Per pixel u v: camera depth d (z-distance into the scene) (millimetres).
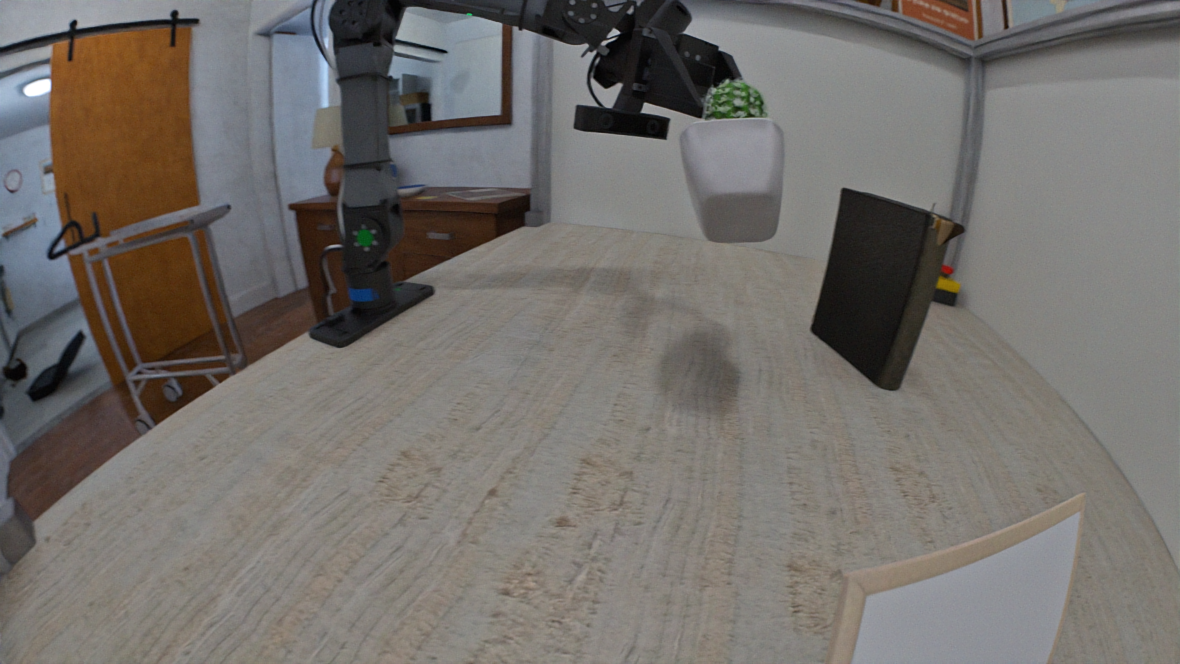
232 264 2171
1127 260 146
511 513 229
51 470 632
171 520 163
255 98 1921
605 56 382
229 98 1771
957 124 545
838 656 72
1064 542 60
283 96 2104
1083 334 242
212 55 1503
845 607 77
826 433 291
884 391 342
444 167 1652
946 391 331
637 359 405
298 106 2262
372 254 422
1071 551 57
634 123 426
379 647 138
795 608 158
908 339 315
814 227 799
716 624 158
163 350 1658
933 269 280
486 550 202
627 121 421
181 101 1401
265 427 273
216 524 176
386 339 429
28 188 1338
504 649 148
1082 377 235
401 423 301
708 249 833
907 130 614
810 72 657
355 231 407
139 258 1414
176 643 92
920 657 64
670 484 253
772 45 662
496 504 235
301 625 136
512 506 234
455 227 1296
